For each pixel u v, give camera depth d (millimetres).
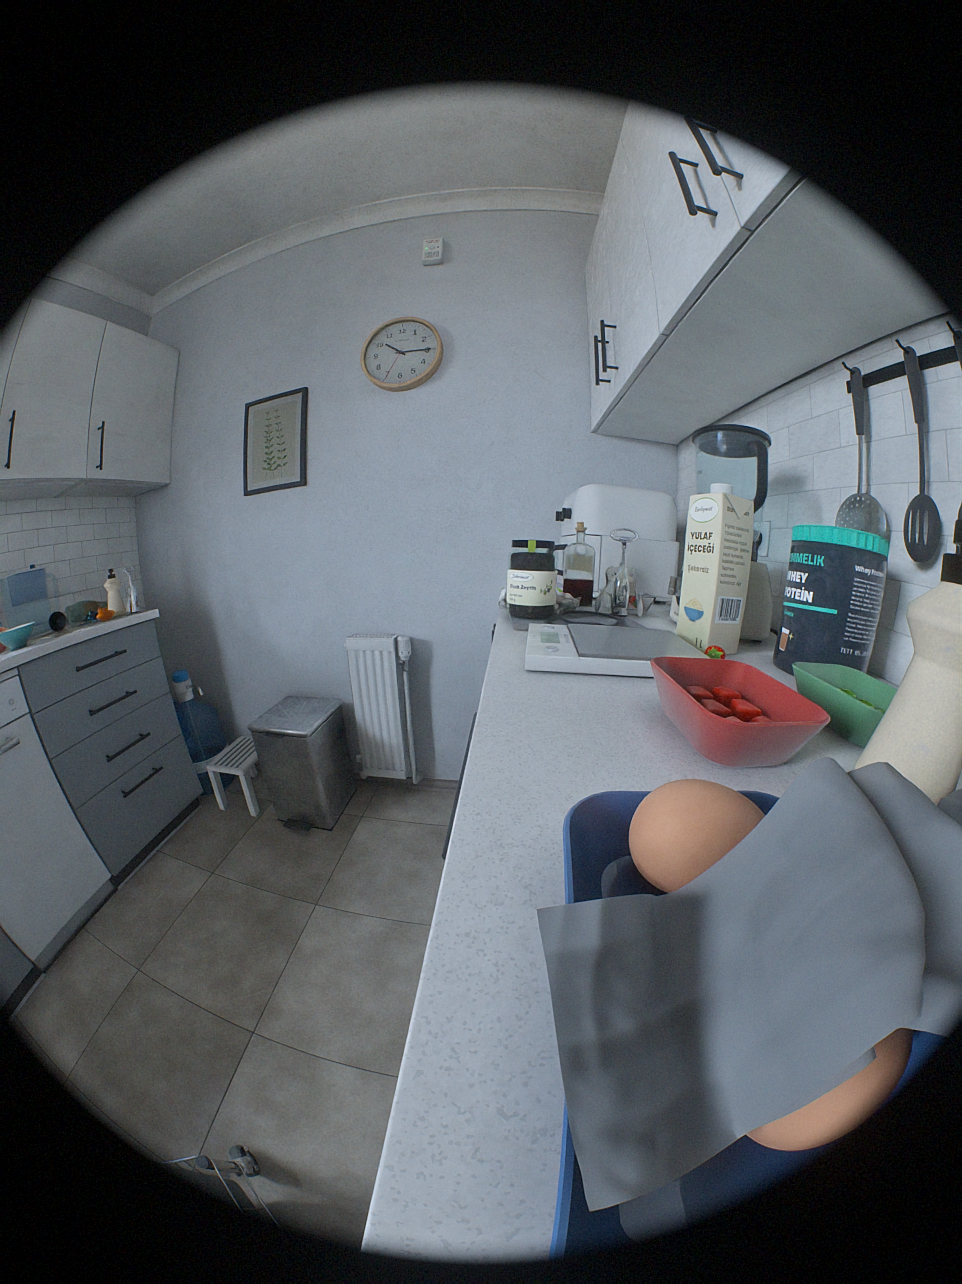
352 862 1123
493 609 1275
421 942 851
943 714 94
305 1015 594
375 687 1300
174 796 1074
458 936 104
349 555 1245
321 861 1110
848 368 261
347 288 875
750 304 277
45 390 418
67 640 633
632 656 345
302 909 908
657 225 293
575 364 959
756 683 250
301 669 1415
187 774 1158
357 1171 254
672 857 93
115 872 733
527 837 151
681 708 220
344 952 792
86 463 713
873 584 262
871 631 280
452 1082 57
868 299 141
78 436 637
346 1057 512
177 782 1098
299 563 1266
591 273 727
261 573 1289
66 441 594
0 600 586
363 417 1070
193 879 916
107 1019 356
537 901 118
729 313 316
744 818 92
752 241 160
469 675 1365
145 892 799
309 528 1219
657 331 434
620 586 642
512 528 1176
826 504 439
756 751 177
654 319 431
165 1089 275
